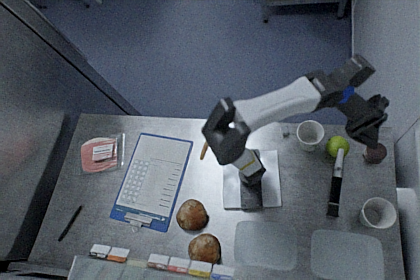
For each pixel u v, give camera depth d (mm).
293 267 867
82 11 2864
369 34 1508
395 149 1013
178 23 2541
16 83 1012
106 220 1045
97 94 1414
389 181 901
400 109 988
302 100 606
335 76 667
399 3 1084
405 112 941
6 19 979
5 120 982
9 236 1028
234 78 2209
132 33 2611
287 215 924
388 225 768
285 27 2287
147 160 1097
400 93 998
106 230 1031
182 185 1035
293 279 855
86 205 1084
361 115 694
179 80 2310
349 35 2116
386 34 1208
